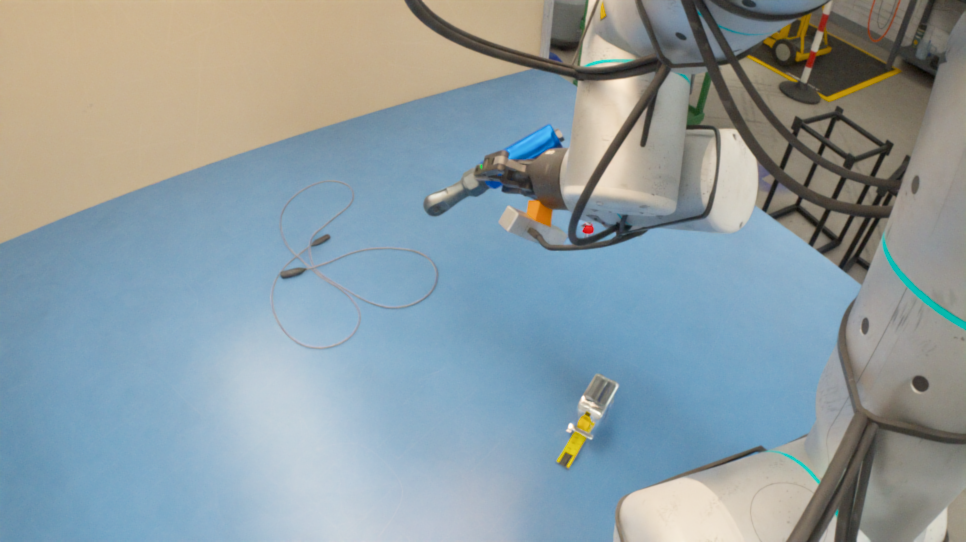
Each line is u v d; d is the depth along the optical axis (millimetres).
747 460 323
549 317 928
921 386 200
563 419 791
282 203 1124
